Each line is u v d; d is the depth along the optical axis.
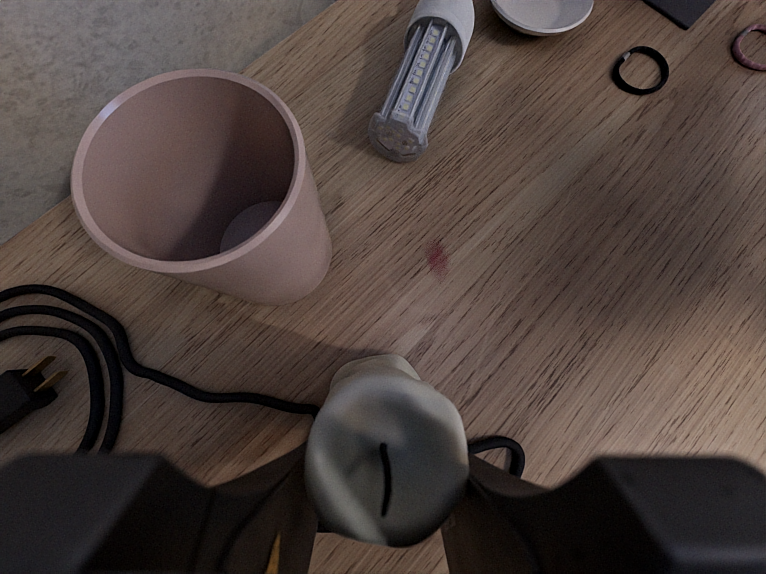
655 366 0.197
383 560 0.169
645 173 0.227
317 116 0.230
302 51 0.242
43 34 0.190
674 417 0.190
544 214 0.218
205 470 0.177
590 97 0.241
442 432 0.081
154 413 0.182
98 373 0.183
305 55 0.242
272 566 0.068
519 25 0.231
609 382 0.194
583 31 0.255
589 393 0.192
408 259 0.208
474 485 0.074
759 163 0.232
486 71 0.243
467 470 0.080
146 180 0.135
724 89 0.246
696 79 0.248
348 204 0.215
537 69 0.245
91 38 0.207
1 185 0.228
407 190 0.219
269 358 0.191
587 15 0.235
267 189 0.194
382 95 0.236
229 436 0.181
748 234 0.219
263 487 0.067
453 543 0.094
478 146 0.228
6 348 0.188
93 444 0.178
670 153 0.232
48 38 0.192
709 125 0.238
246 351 0.192
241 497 0.055
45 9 0.183
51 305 0.194
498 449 0.183
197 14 0.241
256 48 0.296
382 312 0.199
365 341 0.195
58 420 0.180
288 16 0.296
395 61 0.243
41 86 0.206
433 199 0.218
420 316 0.199
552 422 0.188
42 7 0.182
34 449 0.176
